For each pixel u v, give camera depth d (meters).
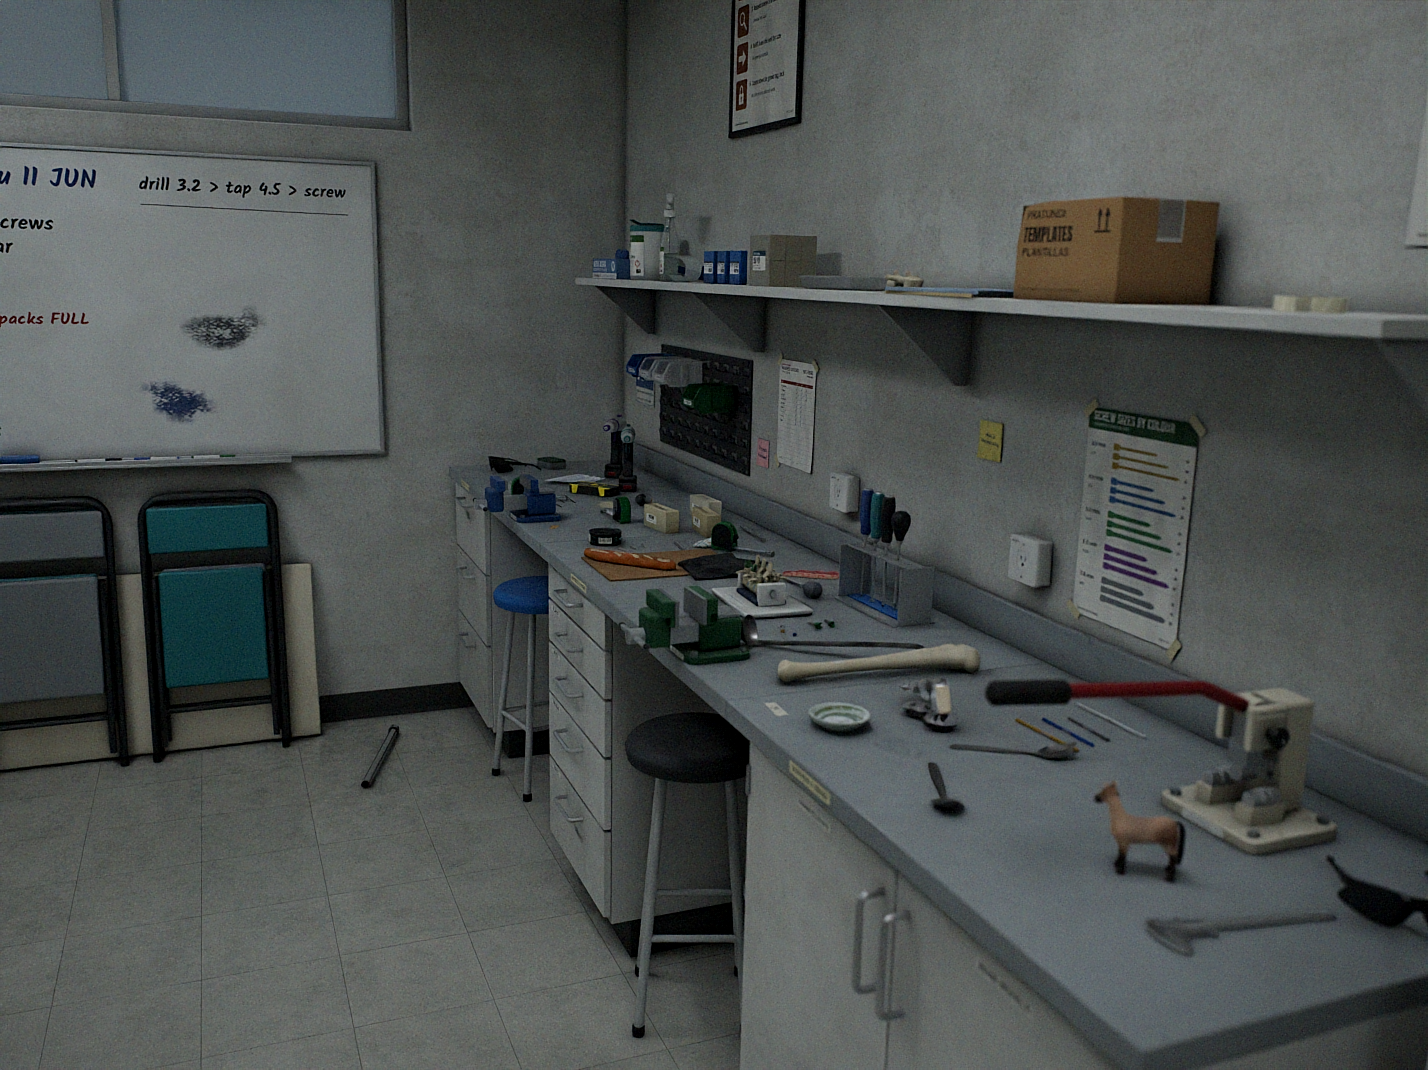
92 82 3.828
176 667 4.008
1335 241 1.665
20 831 3.521
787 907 1.911
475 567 4.108
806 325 3.151
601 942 3.013
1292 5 1.707
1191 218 1.789
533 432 4.483
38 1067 2.500
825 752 1.826
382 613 4.411
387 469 4.313
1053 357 2.236
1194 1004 1.211
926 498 2.666
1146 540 2.035
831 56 2.944
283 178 3.982
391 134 4.092
